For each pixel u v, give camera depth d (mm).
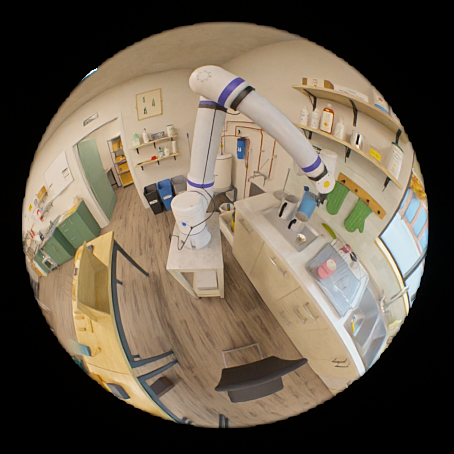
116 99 711
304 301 607
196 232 656
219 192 2083
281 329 1009
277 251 726
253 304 1259
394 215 279
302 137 301
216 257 692
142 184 2096
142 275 1448
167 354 694
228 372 402
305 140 307
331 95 267
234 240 1410
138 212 2378
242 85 205
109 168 2716
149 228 2059
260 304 1254
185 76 997
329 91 234
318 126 549
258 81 736
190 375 611
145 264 1572
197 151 512
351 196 601
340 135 414
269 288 1001
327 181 367
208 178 632
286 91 605
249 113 287
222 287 942
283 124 282
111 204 2403
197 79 189
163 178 2260
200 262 669
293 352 765
